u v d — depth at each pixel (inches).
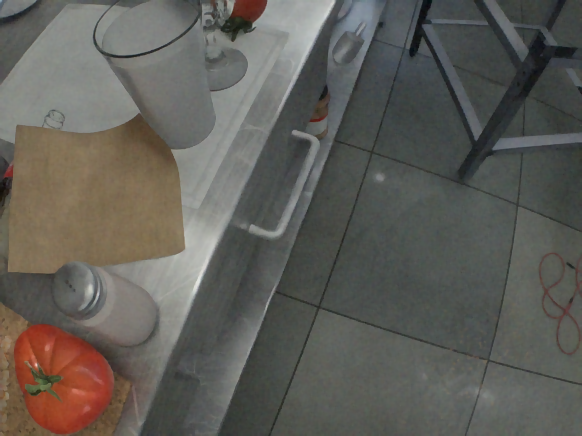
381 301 47.76
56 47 19.28
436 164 54.53
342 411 43.05
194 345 16.40
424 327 46.42
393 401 43.28
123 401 12.54
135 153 16.22
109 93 17.61
